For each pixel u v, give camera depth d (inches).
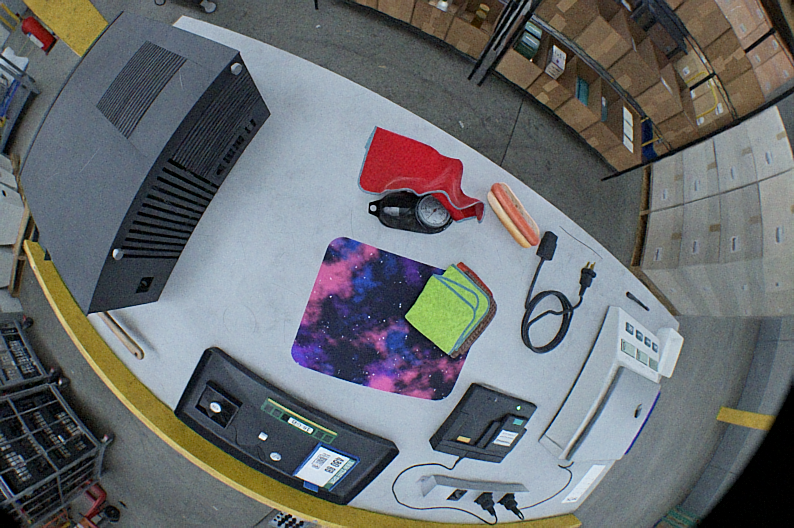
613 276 15.68
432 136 17.54
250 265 15.32
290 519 33.04
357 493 10.79
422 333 13.59
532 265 15.82
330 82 18.21
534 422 12.99
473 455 11.37
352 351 14.26
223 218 15.87
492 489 10.62
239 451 11.81
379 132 17.03
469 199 15.23
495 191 15.50
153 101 10.31
